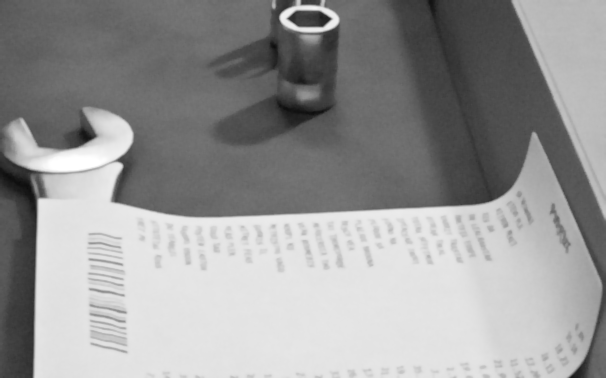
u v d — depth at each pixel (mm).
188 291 396
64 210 414
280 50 473
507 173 451
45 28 523
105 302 381
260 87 492
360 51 516
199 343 379
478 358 378
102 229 409
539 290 397
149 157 454
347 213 431
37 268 388
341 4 546
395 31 529
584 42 595
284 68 474
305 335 384
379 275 407
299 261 411
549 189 407
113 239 406
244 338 382
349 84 496
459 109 485
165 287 395
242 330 385
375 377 371
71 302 378
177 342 378
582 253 375
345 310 393
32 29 522
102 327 372
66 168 434
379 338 384
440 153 462
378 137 468
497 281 406
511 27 461
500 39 472
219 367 372
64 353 360
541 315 390
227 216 429
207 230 422
